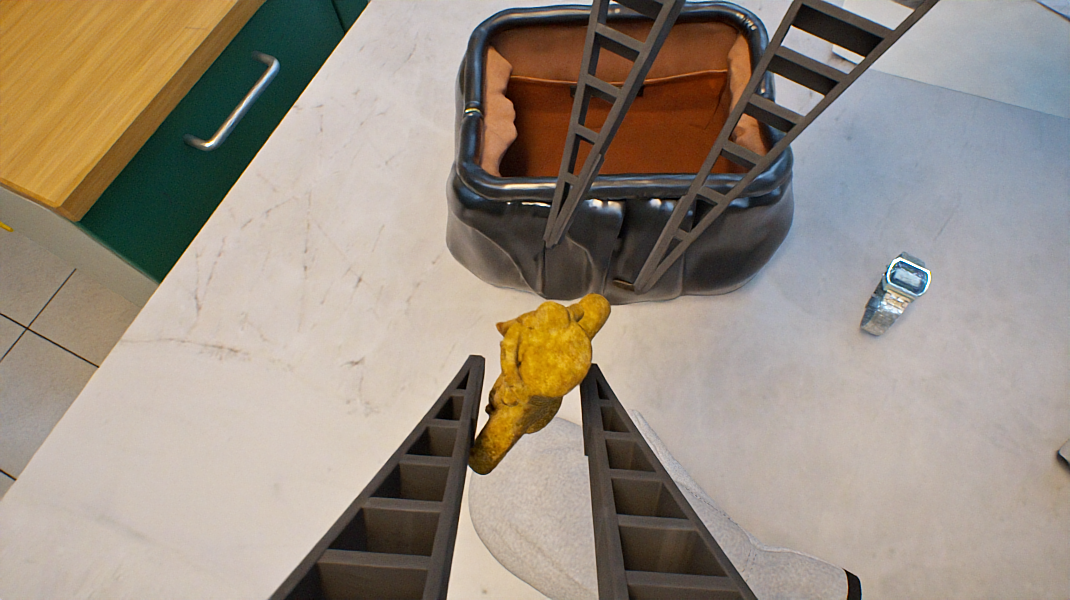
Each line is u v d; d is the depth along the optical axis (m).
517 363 0.142
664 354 0.568
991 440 0.522
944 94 0.661
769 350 0.564
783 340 0.567
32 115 0.644
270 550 0.522
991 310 0.566
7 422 1.491
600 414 0.173
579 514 0.472
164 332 0.607
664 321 0.581
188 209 0.777
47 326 1.586
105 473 0.556
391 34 0.743
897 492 0.511
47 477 0.558
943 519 0.501
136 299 1.243
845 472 0.519
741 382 0.554
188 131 0.731
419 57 0.726
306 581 0.119
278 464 0.550
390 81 0.714
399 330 0.593
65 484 0.554
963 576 0.484
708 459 0.530
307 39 0.851
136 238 0.723
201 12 0.688
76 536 0.536
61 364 1.542
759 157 0.194
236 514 0.535
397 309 0.602
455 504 0.138
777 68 0.199
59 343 1.565
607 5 0.212
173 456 0.559
